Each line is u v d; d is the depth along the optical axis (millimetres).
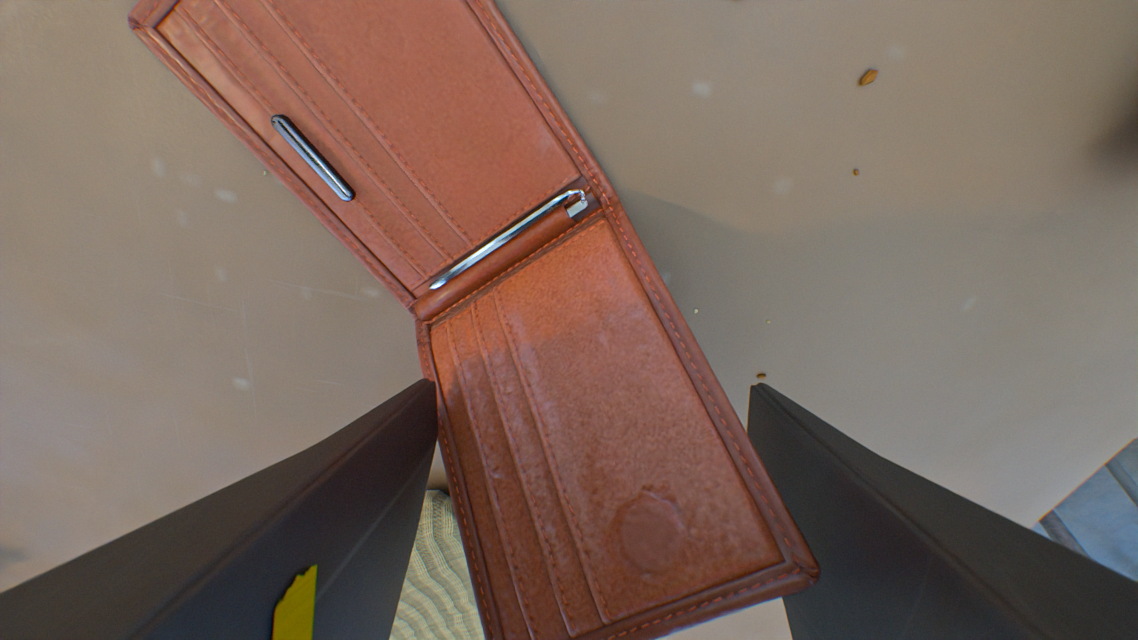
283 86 83
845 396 121
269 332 110
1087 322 111
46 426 124
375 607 67
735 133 89
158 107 86
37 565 153
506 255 95
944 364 116
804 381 118
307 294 105
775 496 64
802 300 107
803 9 79
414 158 88
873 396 121
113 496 137
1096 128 89
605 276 84
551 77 84
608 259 85
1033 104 87
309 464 57
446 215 93
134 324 109
